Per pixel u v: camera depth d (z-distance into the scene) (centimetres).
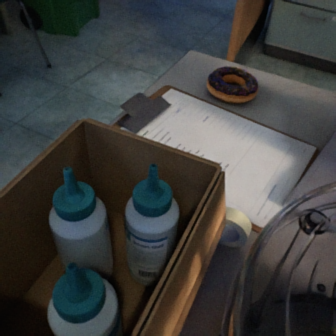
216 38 260.7
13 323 37.2
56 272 41.5
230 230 45.8
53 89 201.4
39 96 195.8
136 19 275.7
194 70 76.9
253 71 78.2
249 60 240.0
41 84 204.2
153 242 33.8
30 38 242.9
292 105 69.7
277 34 228.2
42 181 35.2
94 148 40.9
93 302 25.1
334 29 210.9
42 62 221.6
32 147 166.7
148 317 24.1
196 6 301.9
